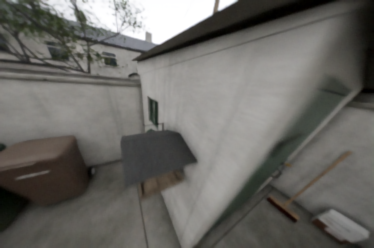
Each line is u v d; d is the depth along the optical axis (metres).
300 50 0.172
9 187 0.918
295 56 0.178
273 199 1.425
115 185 1.527
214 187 0.421
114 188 1.484
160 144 0.518
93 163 1.798
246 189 0.667
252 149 0.266
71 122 1.360
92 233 1.035
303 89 0.209
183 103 0.533
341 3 0.136
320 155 1.233
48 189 1.102
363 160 1.008
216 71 0.324
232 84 0.285
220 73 0.313
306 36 0.164
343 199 1.141
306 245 1.077
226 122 0.322
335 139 1.126
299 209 1.413
